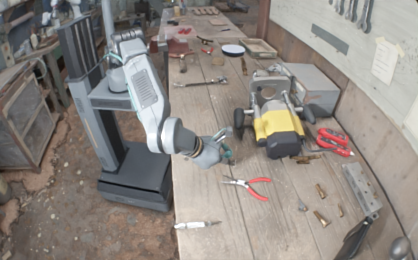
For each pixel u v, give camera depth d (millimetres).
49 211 1351
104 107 1008
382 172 627
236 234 527
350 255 359
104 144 1218
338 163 698
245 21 5368
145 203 1368
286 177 663
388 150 597
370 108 685
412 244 403
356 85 751
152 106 478
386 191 596
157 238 1307
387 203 546
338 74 862
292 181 653
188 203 598
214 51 1402
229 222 554
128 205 1484
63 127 2096
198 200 606
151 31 4525
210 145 560
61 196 1475
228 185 645
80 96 961
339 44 781
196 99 973
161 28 2066
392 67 510
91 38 915
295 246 489
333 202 582
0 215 1182
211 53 1374
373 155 683
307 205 583
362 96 724
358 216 531
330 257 449
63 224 1292
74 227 1291
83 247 1187
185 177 665
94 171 1696
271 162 711
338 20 740
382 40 524
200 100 967
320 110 869
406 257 143
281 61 1325
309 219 547
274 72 1196
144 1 4544
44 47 1864
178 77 1124
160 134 452
